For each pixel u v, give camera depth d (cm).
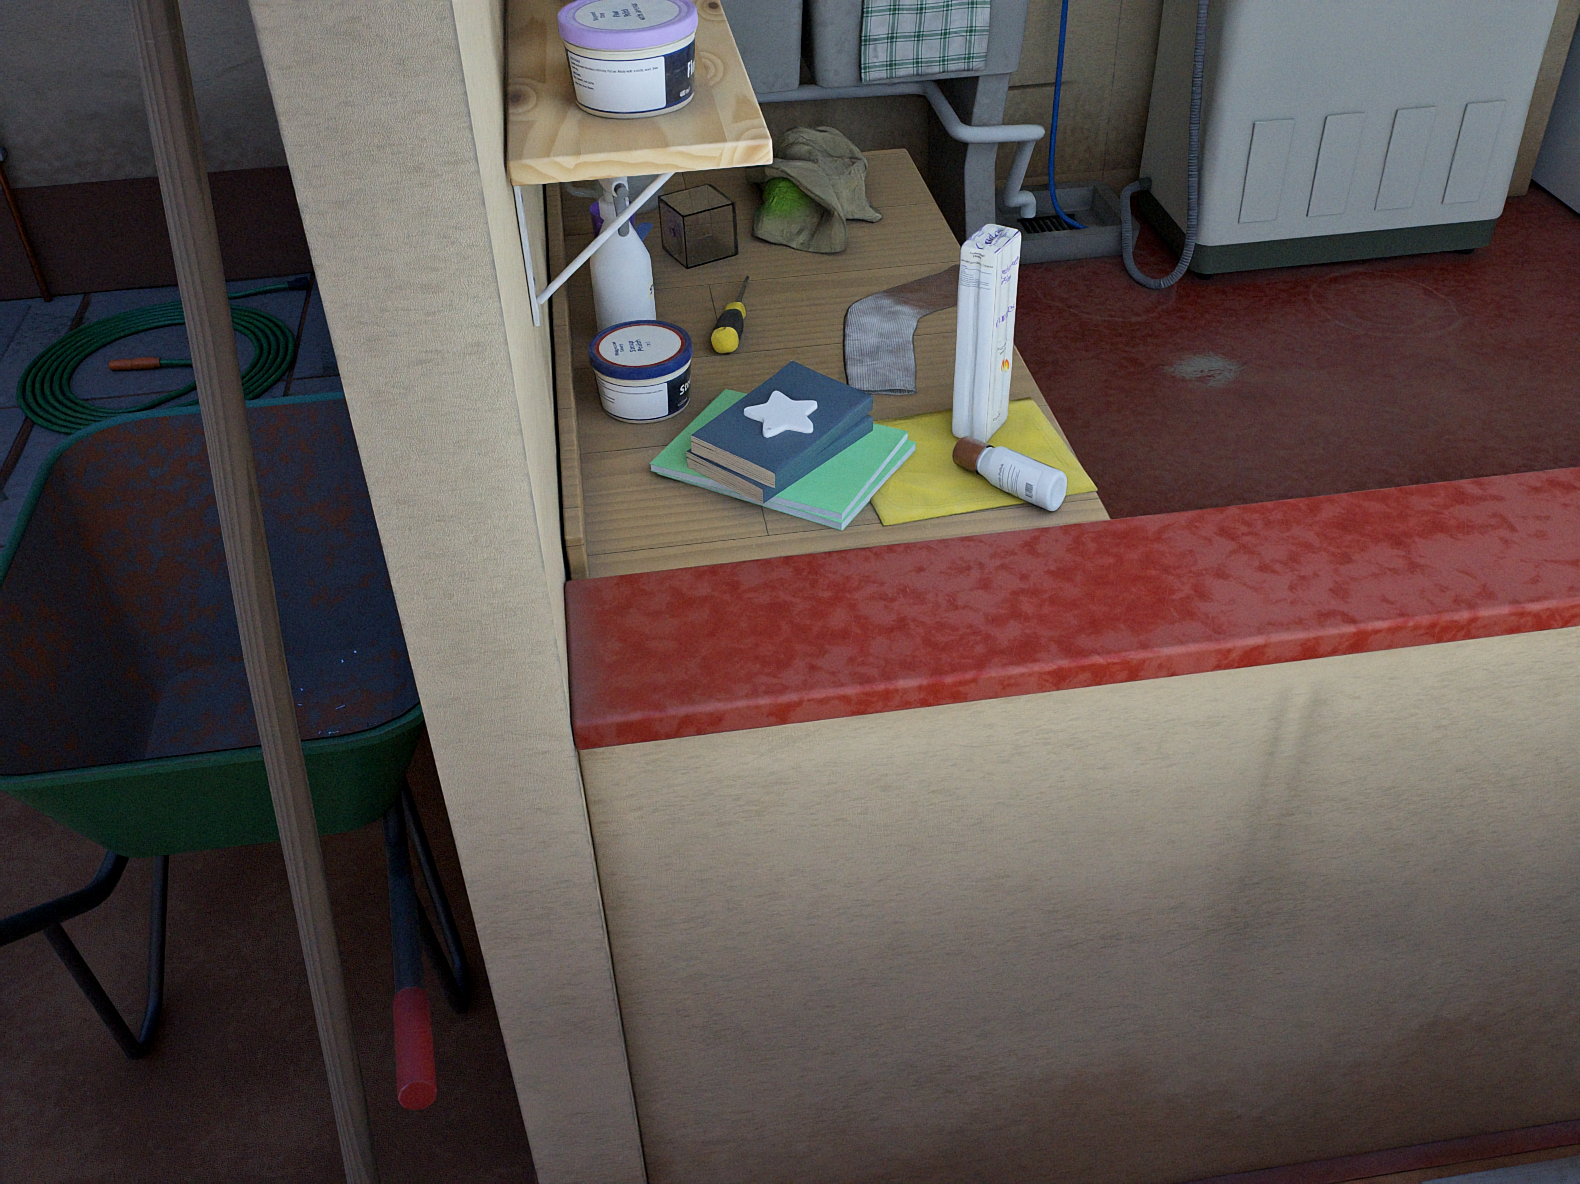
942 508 154.7
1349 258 386.2
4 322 387.4
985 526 152.4
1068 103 409.5
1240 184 368.2
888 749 135.5
